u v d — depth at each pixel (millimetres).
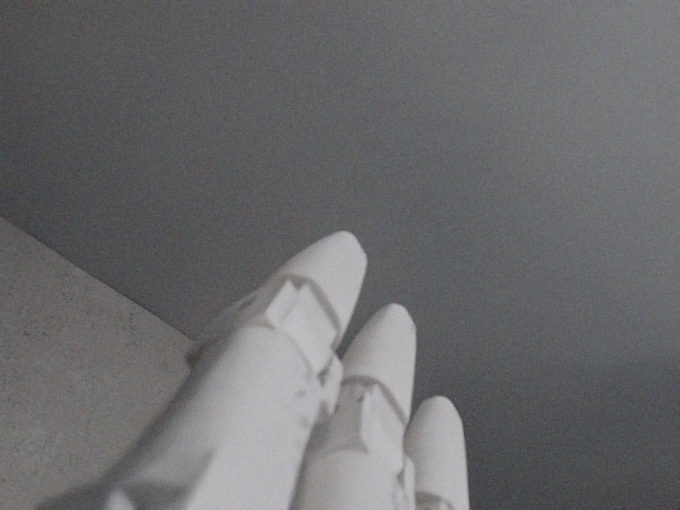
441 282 575
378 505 55
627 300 594
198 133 474
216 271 561
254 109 462
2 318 454
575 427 722
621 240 547
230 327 56
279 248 546
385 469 61
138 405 503
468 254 554
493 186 509
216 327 61
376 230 535
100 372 494
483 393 679
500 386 672
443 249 550
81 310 522
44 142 476
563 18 423
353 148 484
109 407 478
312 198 513
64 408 445
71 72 441
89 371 486
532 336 623
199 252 547
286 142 480
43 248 535
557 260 560
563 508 840
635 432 731
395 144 483
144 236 535
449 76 448
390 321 98
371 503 54
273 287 65
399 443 75
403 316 103
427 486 79
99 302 546
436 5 417
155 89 451
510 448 747
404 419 79
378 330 93
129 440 473
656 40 434
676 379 670
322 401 56
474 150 487
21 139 474
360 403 69
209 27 423
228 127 471
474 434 727
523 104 463
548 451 752
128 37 426
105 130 471
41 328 476
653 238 546
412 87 453
